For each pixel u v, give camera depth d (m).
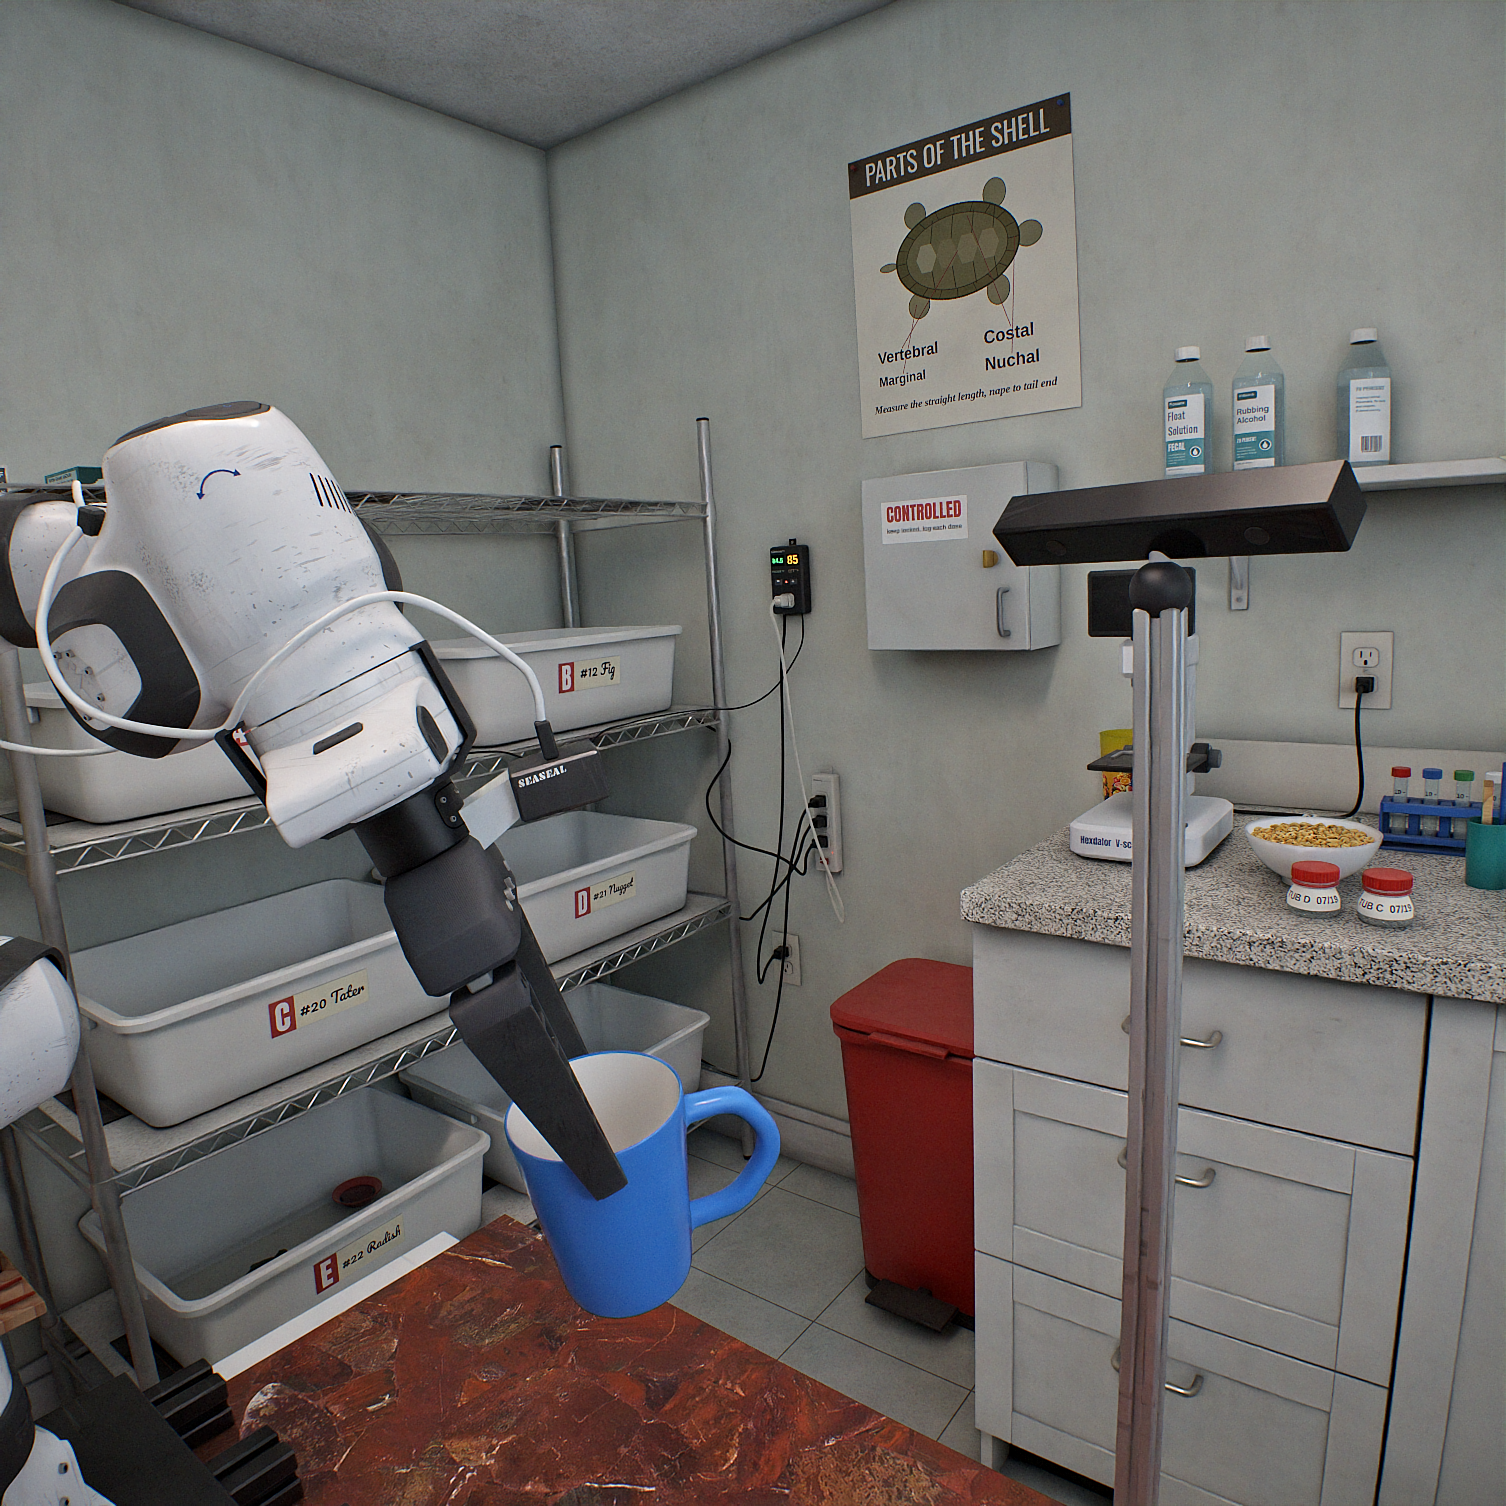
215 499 0.392
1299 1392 1.105
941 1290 1.744
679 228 2.086
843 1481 0.658
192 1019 1.327
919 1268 1.763
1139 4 1.499
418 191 2.020
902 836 2.005
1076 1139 1.231
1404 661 1.443
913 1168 1.724
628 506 2.071
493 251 2.179
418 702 0.417
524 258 2.248
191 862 1.740
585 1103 0.446
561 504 1.914
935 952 2.003
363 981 1.539
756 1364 0.770
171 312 1.657
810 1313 1.794
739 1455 0.685
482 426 2.186
